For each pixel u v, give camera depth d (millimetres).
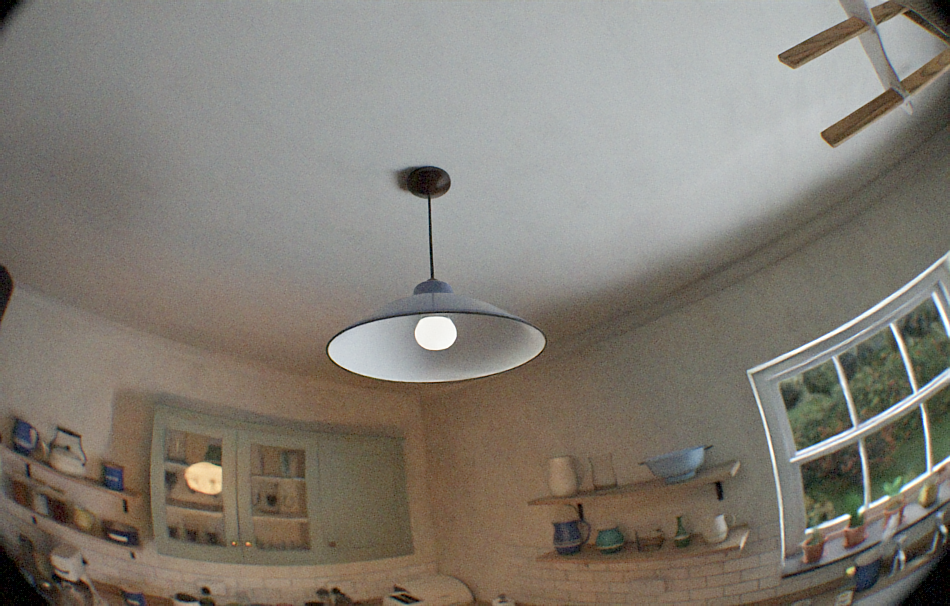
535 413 1699
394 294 1147
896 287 620
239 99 466
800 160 677
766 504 737
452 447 2015
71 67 207
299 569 1135
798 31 323
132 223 655
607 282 1215
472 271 1069
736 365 1087
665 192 812
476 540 1571
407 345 586
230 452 1125
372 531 1326
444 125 606
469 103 567
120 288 902
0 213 343
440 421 2183
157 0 210
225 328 1269
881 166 627
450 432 2079
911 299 624
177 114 445
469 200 799
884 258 682
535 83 534
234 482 1052
